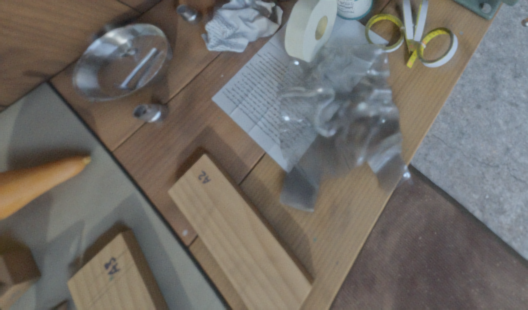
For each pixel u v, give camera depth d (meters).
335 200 0.437
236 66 0.544
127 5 0.578
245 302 0.373
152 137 0.485
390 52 0.557
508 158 1.270
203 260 0.407
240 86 0.524
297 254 0.407
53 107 0.513
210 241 0.402
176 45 0.567
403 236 1.133
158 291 0.391
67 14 0.507
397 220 1.157
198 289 0.394
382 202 0.435
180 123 0.495
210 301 0.388
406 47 0.561
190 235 0.420
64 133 0.492
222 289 0.393
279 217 0.428
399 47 0.562
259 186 0.447
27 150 0.481
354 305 1.044
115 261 0.396
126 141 0.483
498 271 1.086
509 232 1.144
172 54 0.544
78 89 0.488
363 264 1.095
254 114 0.499
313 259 0.404
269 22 0.557
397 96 0.514
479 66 1.481
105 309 0.375
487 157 1.272
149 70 0.530
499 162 1.262
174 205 0.438
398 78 0.531
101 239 0.423
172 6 0.612
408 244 1.121
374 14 0.599
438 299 1.051
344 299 1.052
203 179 0.437
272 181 0.450
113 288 0.384
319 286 0.392
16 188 0.416
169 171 0.460
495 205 1.186
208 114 0.501
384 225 1.150
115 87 0.495
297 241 0.414
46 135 0.491
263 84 0.525
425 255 1.106
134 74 0.514
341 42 0.566
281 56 0.553
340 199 0.437
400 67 0.541
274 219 0.426
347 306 1.044
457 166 1.255
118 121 0.498
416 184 1.218
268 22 0.557
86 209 0.440
